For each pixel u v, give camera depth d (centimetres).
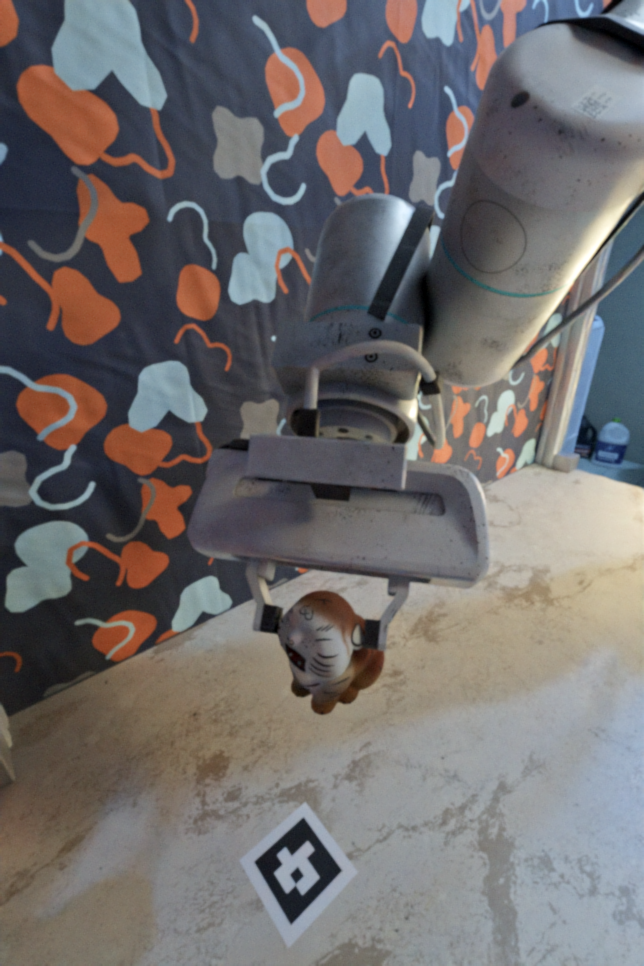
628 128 20.1
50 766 40.2
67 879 32.7
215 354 45.5
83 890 32.1
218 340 45.2
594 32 22.2
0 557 39.4
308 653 26.0
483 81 55.5
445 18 49.1
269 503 30.1
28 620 42.8
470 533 27.3
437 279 31.7
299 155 44.0
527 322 31.1
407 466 28.5
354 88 45.3
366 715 44.6
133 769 39.9
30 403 36.9
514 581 63.6
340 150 46.6
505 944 29.3
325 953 29.0
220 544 29.5
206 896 31.7
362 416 30.1
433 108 52.1
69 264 35.4
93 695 47.0
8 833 35.4
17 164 31.5
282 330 29.1
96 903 31.4
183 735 42.8
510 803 37.1
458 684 47.8
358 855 33.9
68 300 36.1
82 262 35.9
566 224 23.5
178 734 42.9
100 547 44.8
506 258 26.2
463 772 39.4
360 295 31.2
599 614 57.4
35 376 36.5
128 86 33.9
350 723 43.8
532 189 22.4
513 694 46.6
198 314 43.1
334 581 64.0
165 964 28.6
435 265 31.6
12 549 39.8
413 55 48.2
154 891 32.0
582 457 304.9
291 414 33.7
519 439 94.3
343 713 44.8
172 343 42.5
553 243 24.7
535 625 55.7
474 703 45.7
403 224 34.0
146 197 37.1
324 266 34.0
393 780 38.8
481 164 23.7
